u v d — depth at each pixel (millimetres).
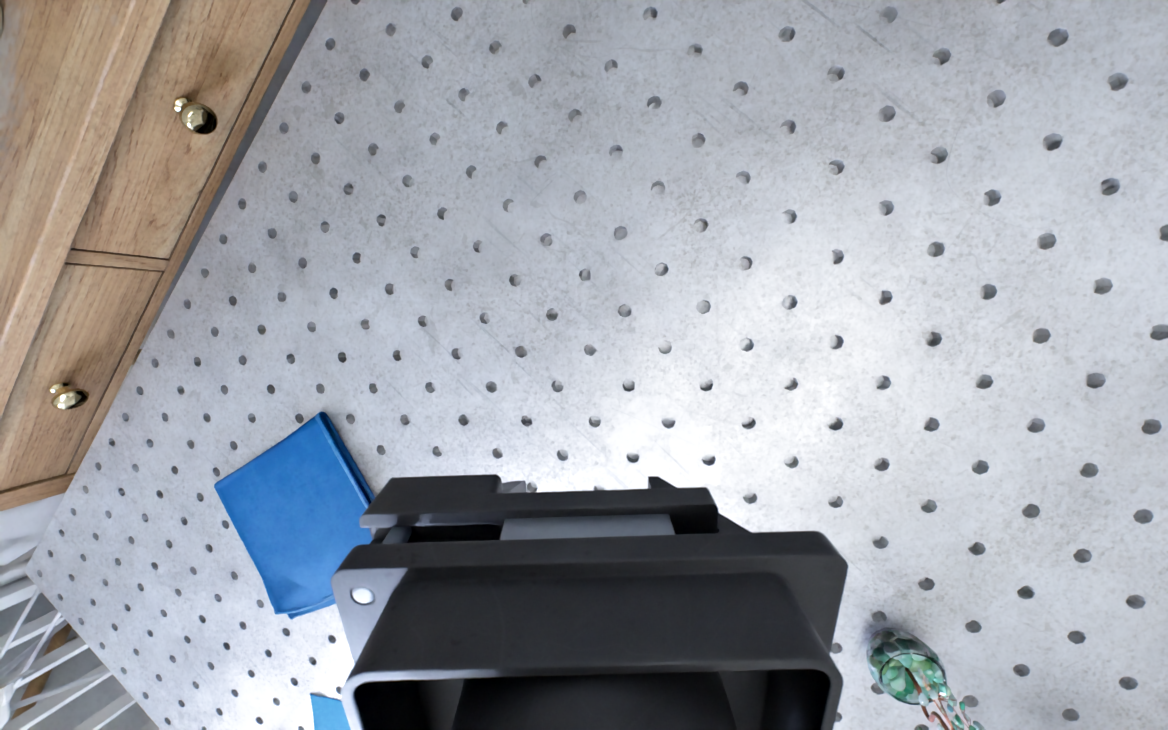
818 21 322
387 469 464
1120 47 285
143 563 575
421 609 77
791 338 354
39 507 1032
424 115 403
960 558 347
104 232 470
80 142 389
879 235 331
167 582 569
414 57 398
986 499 337
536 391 413
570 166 378
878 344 340
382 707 77
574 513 98
